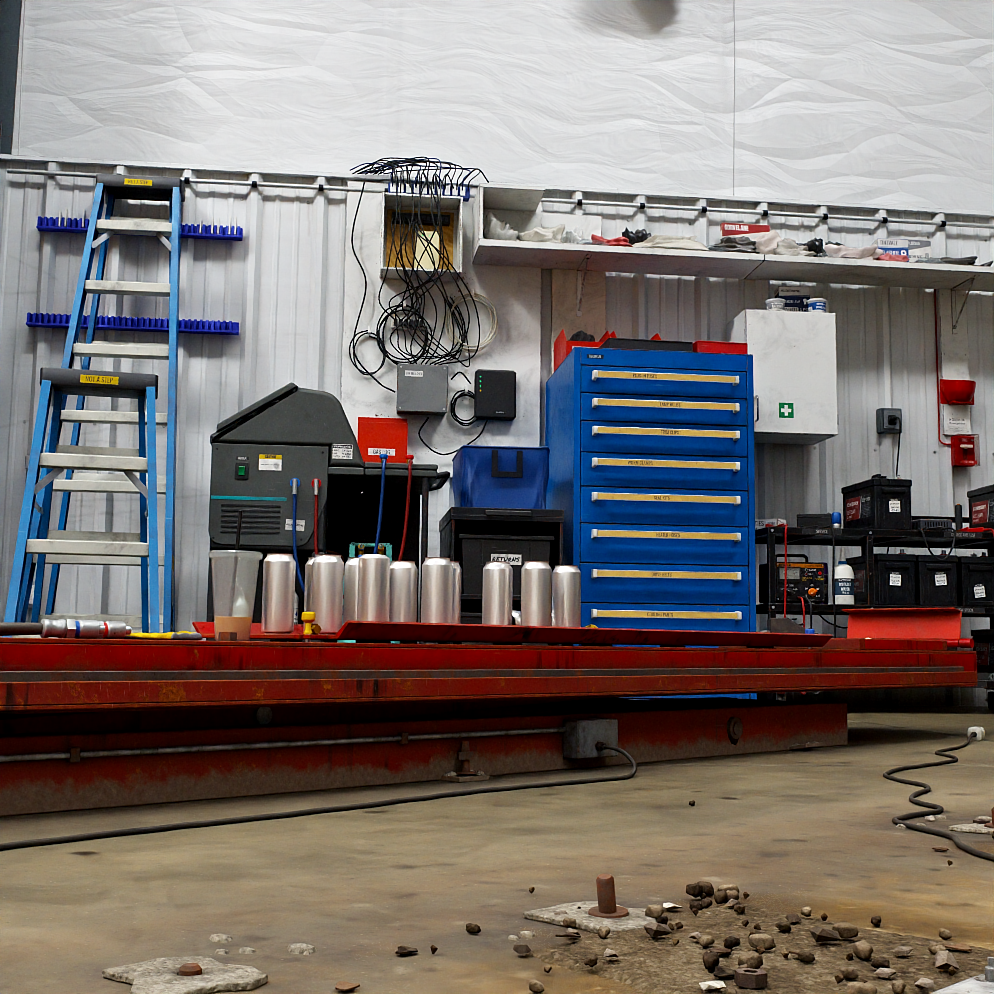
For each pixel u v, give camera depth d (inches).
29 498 154.65
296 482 187.05
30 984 37.10
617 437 202.87
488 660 98.01
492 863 59.17
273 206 230.81
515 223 234.34
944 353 241.95
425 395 224.42
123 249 226.13
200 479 223.24
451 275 225.52
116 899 49.60
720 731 120.02
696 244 227.01
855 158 253.93
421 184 229.93
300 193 231.67
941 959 38.98
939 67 258.16
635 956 40.72
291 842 64.56
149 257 226.90
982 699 236.55
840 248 230.84
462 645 96.24
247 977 37.37
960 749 131.16
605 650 107.66
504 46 247.37
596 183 246.68
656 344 207.16
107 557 194.27
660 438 203.74
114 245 225.27
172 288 212.98
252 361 226.19
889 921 47.33
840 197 253.13
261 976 37.53
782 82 253.68
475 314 231.35
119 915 46.71
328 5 243.84
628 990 37.42
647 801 83.85
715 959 38.67
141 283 212.89
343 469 188.80
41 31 236.53
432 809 78.36
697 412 205.03
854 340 241.81
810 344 227.20
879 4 258.47
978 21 260.73
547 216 235.44
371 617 101.61
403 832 68.58
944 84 257.86
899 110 255.86
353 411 226.46
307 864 58.20
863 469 238.90
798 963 40.14
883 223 244.24
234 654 82.23
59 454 158.11
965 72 258.89
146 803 78.36
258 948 42.01
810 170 252.94
